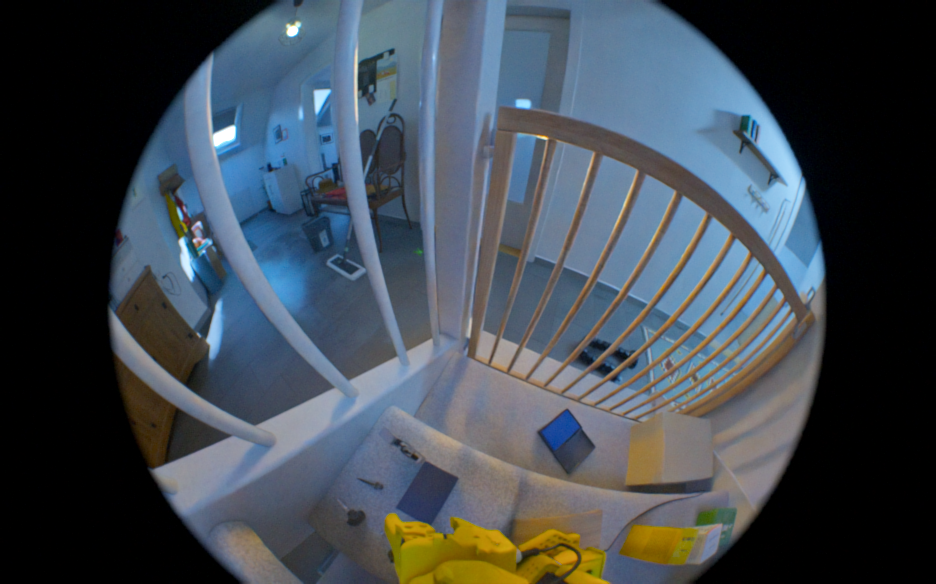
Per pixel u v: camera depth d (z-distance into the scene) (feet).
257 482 0.234
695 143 1.455
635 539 0.321
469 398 1.610
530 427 1.444
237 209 7.086
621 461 1.144
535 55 2.048
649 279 3.919
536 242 4.902
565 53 1.733
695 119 1.102
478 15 0.265
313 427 0.539
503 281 4.670
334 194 4.431
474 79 0.541
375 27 1.674
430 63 0.375
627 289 0.993
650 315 4.271
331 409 0.664
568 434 1.349
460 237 1.178
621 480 1.016
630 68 1.215
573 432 1.358
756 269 1.528
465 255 1.255
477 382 1.718
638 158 0.552
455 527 0.348
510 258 5.402
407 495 0.576
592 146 0.632
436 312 1.347
